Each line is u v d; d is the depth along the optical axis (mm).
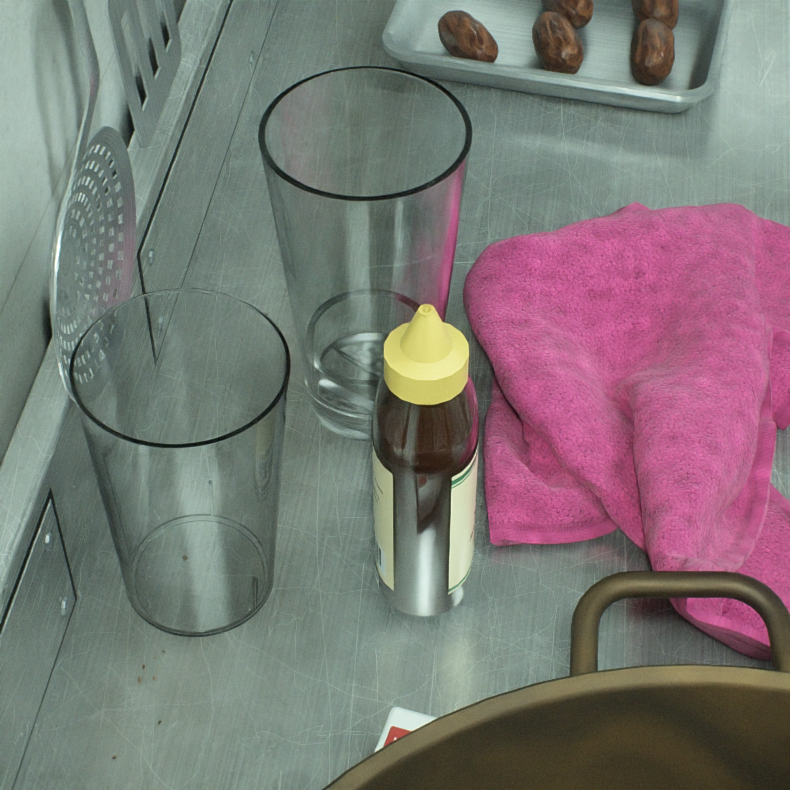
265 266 923
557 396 801
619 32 1065
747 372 796
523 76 1000
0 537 671
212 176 937
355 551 791
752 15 1079
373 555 790
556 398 800
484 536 797
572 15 1048
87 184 710
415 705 735
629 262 852
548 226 944
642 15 1046
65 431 716
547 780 546
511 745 536
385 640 758
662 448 768
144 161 828
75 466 736
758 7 1085
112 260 751
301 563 787
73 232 712
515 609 769
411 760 522
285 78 1037
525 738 537
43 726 729
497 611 768
